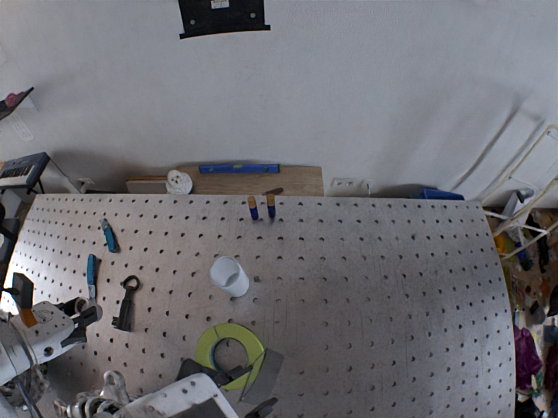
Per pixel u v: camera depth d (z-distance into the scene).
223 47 0.717
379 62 0.739
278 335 0.436
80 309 0.303
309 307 0.469
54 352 0.178
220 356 0.408
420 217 0.587
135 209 0.604
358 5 0.561
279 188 1.169
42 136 0.980
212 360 0.387
